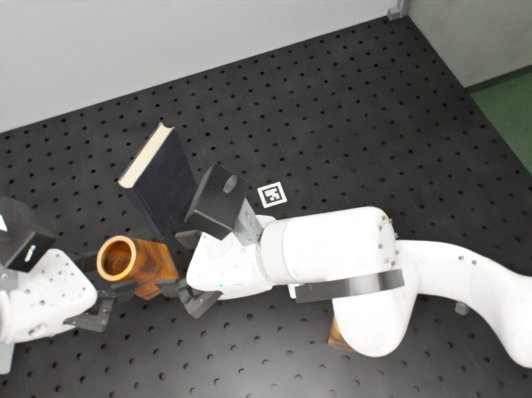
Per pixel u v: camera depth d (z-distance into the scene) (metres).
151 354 0.969
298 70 1.338
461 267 0.517
